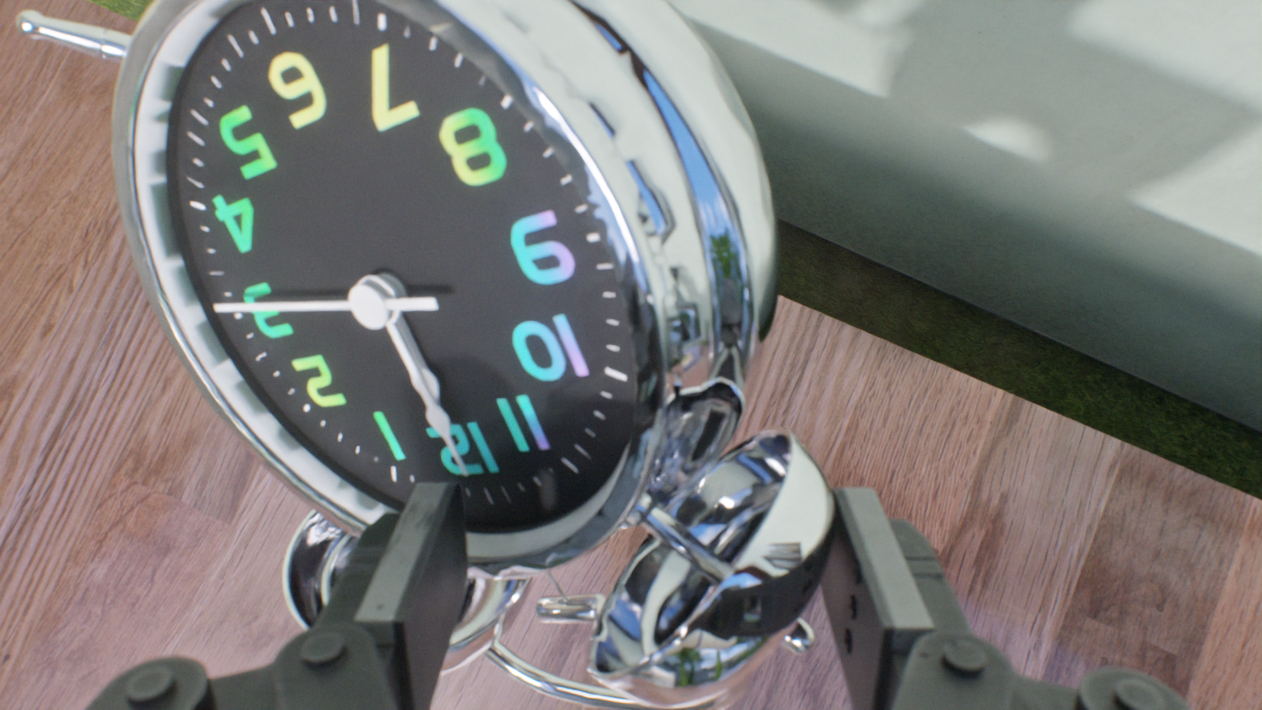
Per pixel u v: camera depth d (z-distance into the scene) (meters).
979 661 0.106
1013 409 0.465
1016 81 0.681
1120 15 0.566
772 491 0.165
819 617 0.452
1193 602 0.450
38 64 0.500
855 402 0.467
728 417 0.139
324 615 0.122
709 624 0.123
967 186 0.878
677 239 0.118
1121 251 0.864
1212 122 0.625
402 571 0.125
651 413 0.122
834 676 0.448
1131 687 0.102
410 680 0.119
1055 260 0.949
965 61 0.686
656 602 0.167
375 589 0.121
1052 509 0.458
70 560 0.461
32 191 0.490
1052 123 0.712
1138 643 0.448
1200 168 0.681
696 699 0.131
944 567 0.455
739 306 0.128
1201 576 0.452
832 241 1.201
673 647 0.124
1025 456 0.462
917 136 0.829
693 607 0.166
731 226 0.123
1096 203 0.799
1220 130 0.629
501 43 0.106
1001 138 0.767
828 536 0.133
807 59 0.786
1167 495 0.458
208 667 0.453
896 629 0.115
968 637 0.112
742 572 0.123
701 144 0.119
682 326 0.121
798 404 0.467
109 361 0.476
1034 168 0.790
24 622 0.457
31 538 0.463
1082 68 0.632
